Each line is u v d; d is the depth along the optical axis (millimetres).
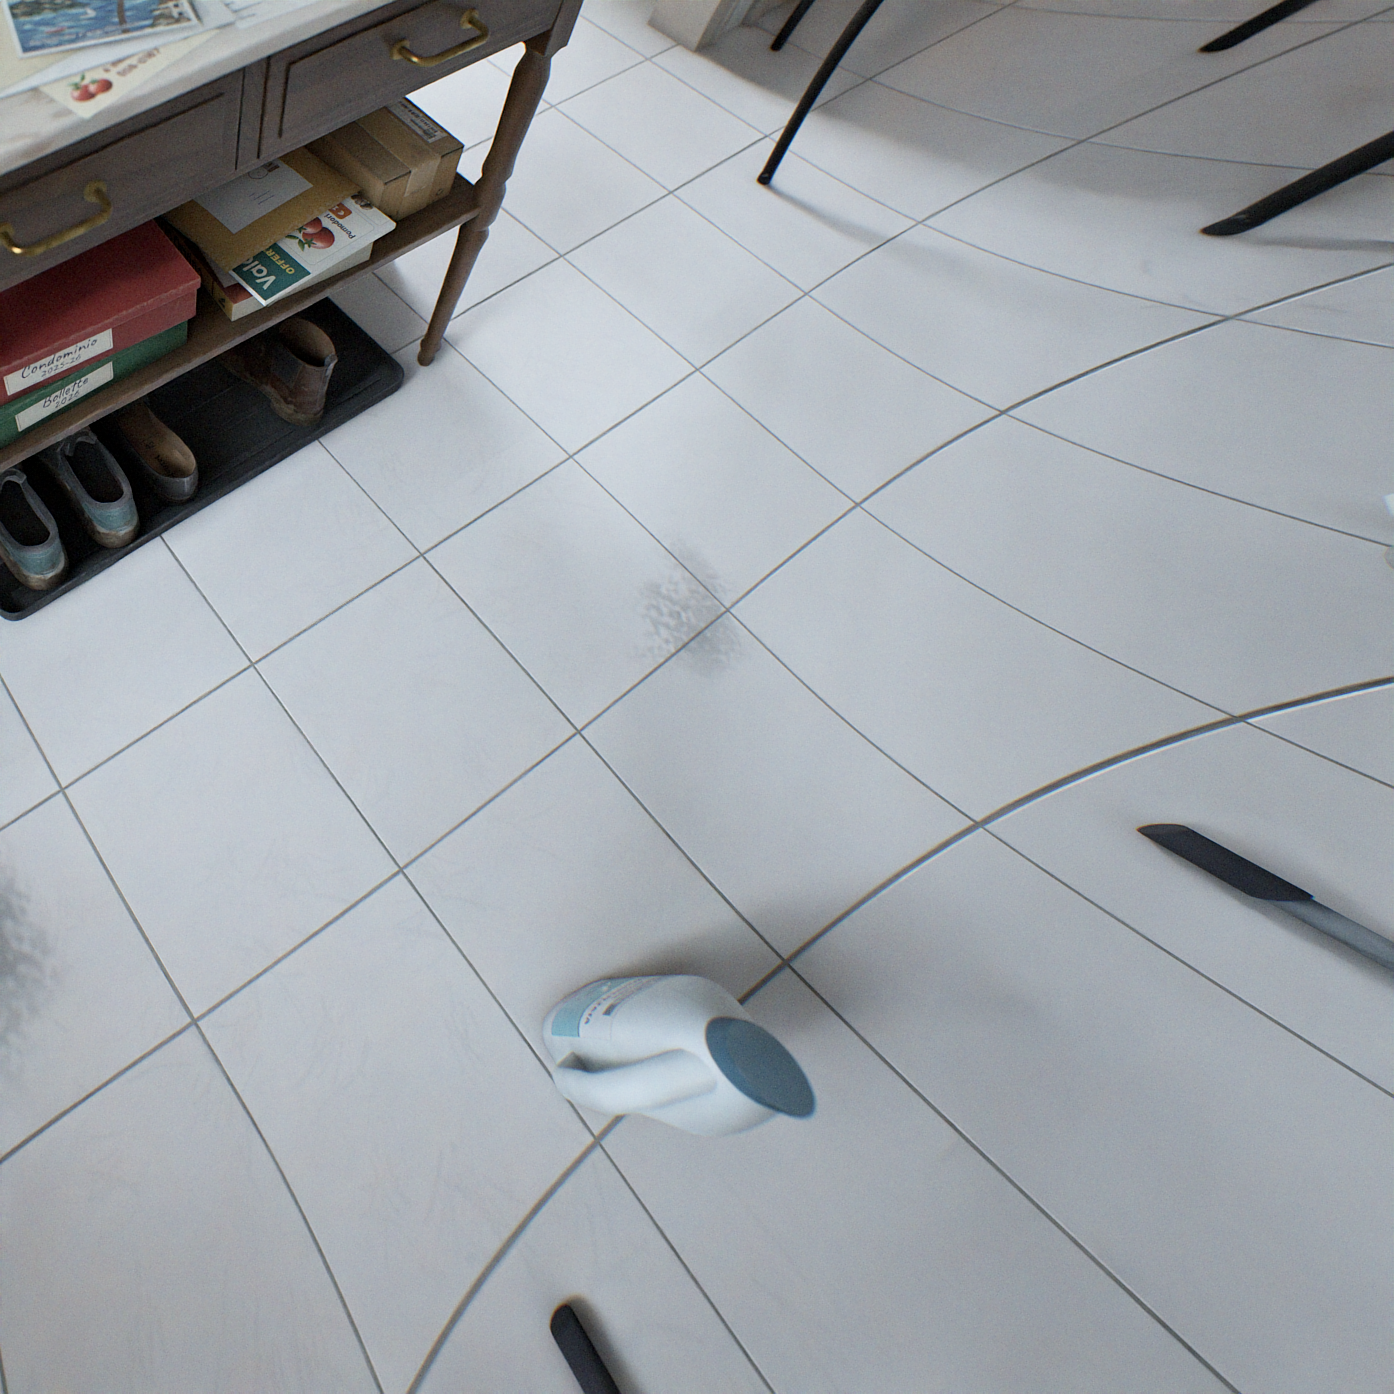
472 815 1143
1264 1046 1050
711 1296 923
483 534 1355
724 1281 927
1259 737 1188
